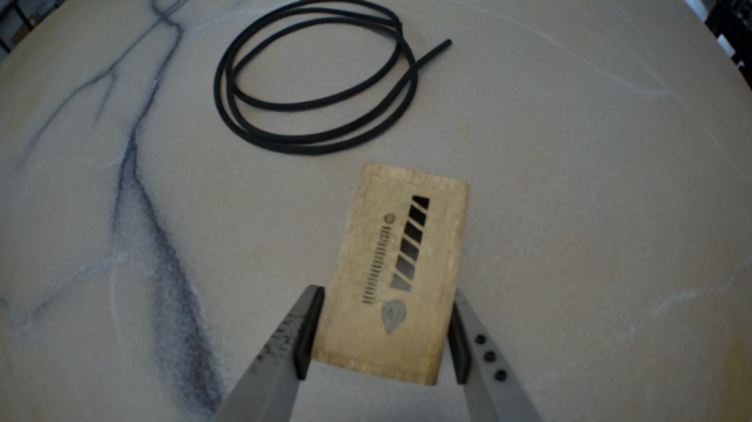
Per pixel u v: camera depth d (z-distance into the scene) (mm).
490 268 113
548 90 147
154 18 192
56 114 159
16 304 99
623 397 88
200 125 141
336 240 118
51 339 95
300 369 65
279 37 164
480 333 70
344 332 71
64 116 156
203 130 140
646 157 132
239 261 115
